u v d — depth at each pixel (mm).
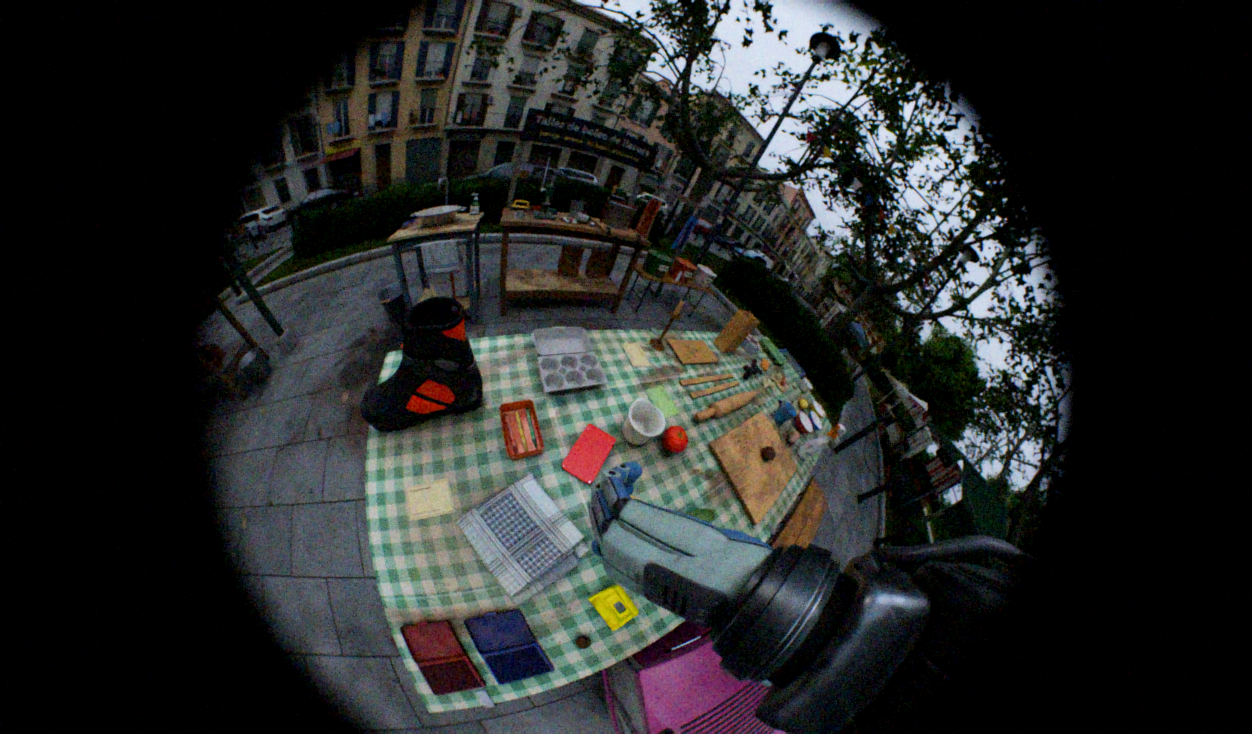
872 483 2426
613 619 234
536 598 227
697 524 79
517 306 1665
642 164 1205
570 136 837
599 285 1861
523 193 2416
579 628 212
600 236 1355
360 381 715
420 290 1342
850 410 4072
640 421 510
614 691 261
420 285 1375
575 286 1710
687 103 1853
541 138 776
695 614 56
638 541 84
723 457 532
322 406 465
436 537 216
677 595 63
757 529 442
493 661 112
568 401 490
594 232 1249
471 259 1010
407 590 127
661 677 200
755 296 3703
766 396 847
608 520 103
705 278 2236
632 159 1145
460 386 301
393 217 1308
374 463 215
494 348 495
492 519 271
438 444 311
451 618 138
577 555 291
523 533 279
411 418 283
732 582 55
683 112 2090
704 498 457
